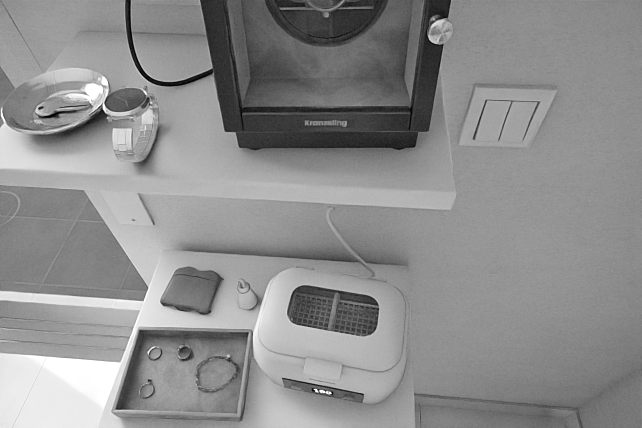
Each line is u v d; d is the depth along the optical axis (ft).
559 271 2.405
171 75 1.345
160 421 1.934
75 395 4.570
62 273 5.484
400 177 1.063
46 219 6.021
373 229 2.262
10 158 1.134
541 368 3.484
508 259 2.360
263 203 2.177
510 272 2.457
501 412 4.362
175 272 2.381
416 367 3.720
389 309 1.788
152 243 2.563
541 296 2.628
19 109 1.216
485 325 2.993
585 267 2.353
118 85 1.319
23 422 4.422
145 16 1.461
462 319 2.955
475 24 1.380
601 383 3.610
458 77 1.531
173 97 1.277
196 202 2.220
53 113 1.219
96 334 4.963
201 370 2.051
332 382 1.758
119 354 4.817
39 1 1.455
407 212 2.130
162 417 1.916
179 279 2.327
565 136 1.688
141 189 1.118
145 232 2.479
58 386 4.631
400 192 1.040
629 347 3.049
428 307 2.867
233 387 2.000
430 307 2.865
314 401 1.970
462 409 4.398
